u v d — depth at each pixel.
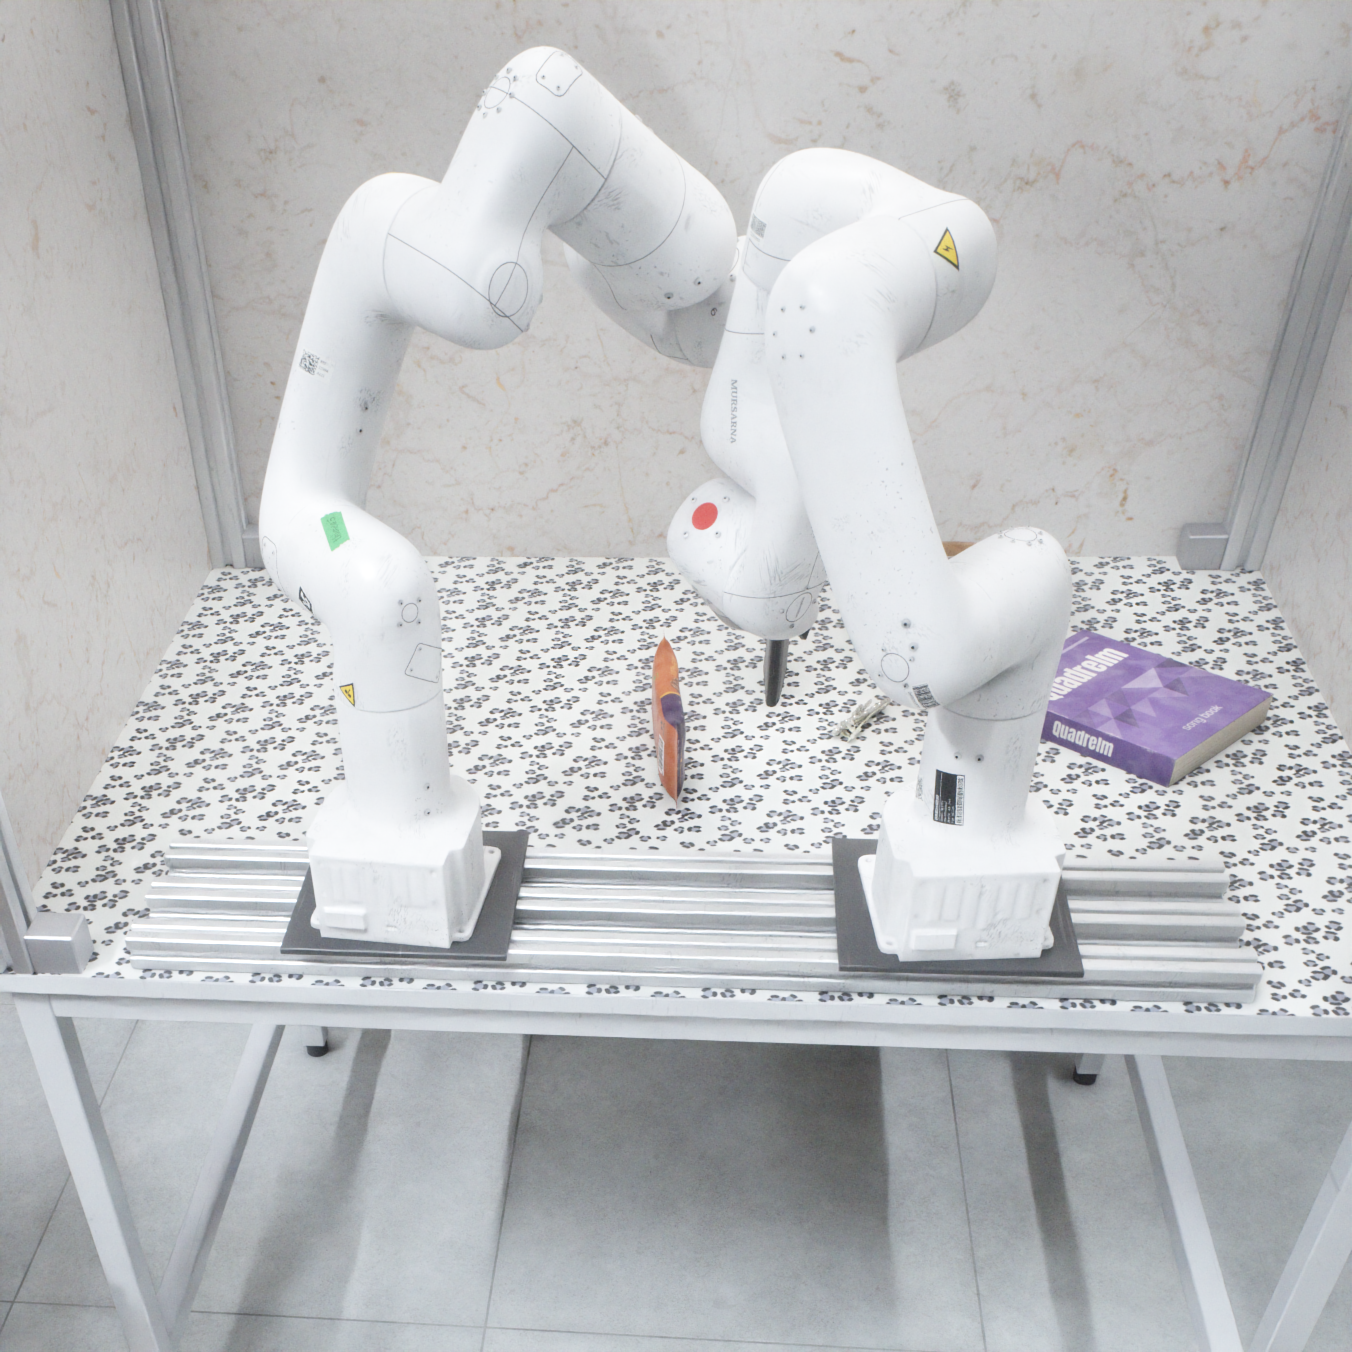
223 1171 1.852
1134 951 1.205
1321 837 1.357
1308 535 1.586
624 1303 1.971
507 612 1.725
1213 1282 1.675
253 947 1.260
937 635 0.989
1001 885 1.150
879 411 0.938
